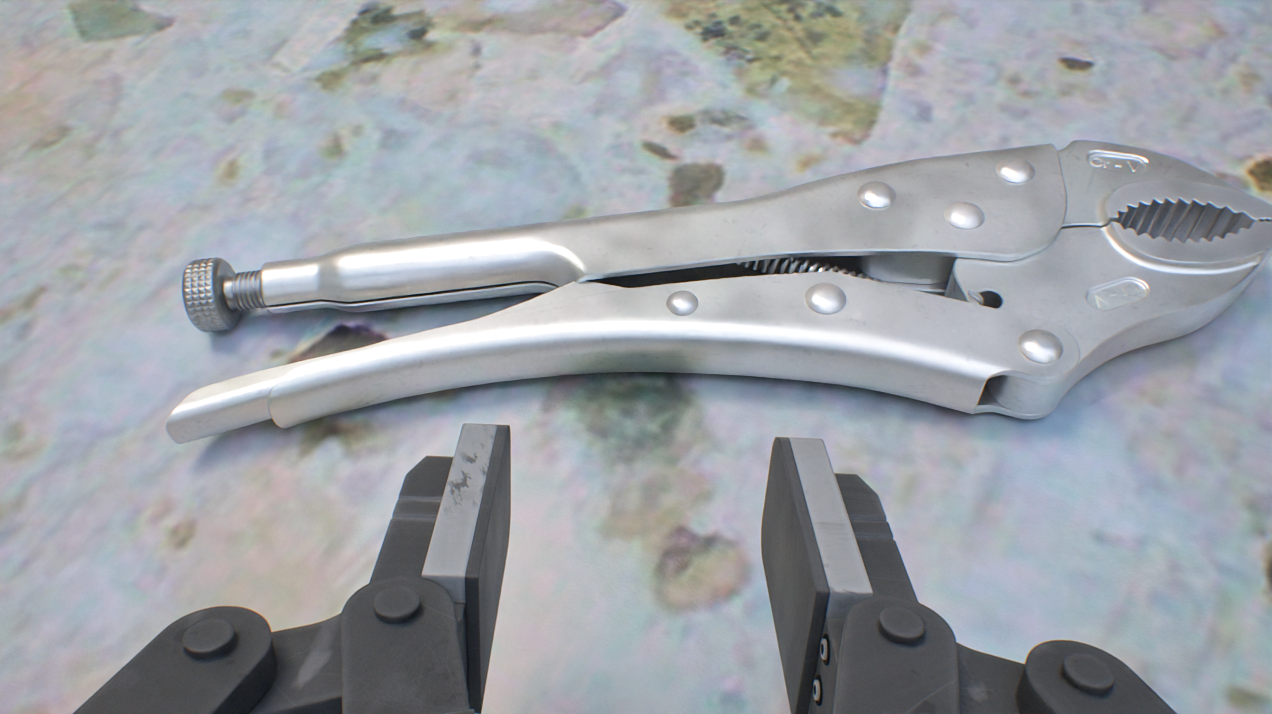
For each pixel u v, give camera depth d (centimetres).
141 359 23.5
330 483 21.2
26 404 22.9
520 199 25.9
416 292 22.9
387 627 10.9
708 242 22.4
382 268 22.6
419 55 29.8
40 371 23.4
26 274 25.3
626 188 26.0
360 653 10.5
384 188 26.5
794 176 25.9
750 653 18.5
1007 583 19.0
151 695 9.9
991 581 19.1
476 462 13.9
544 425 21.7
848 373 21.0
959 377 20.1
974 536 19.6
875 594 12.5
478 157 27.0
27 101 29.5
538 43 29.8
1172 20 28.8
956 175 23.2
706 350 21.1
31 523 21.0
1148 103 26.8
